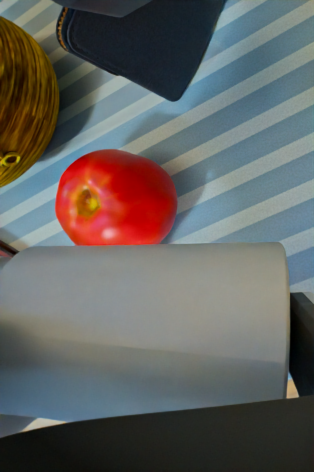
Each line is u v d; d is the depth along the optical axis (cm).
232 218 22.8
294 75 22.4
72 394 9.7
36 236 27.7
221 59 24.2
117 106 26.5
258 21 23.6
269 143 22.5
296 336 11.0
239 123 23.3
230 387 9.3
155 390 9.5
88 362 9.6
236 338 9.5
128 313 9.9
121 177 19.5
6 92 21.0
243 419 5.1
